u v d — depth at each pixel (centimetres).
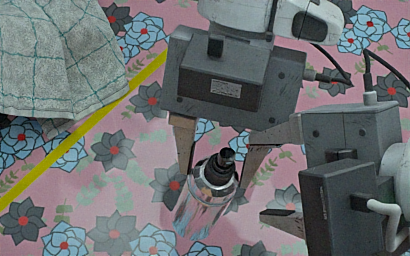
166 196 88.5
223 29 62.5
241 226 86.9
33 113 87.4
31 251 84.0
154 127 93.4
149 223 86.6
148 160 90.9
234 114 66.6
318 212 48.9
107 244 84.9
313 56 100.2
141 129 93.1
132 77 97.2
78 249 84.5
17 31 85.1
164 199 88.2
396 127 57.2
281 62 63.7
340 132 57.6
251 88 55.1
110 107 94.6
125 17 102.3
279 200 88.8
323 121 58.5
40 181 88.7
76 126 92.9
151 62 98.5
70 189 88.4
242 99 56.0
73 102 94.2
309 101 96.4
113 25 101.5
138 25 101.7
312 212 49.6
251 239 86.0
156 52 99.4
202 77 55.4
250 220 87.3
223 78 55.0
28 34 86.2
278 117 65.9
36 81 87.6
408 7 105.6
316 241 49.8
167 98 67.2
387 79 98.8
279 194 89.2
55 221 86.1
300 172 50.1
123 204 87.7
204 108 66.9
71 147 91.4
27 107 87.2
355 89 97.7
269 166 91.2
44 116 87.9
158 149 91.7
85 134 92.4
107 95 94.8
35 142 91.5
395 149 55.3
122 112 94.3
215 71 55.1
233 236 86.2
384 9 105.2
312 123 59.3
